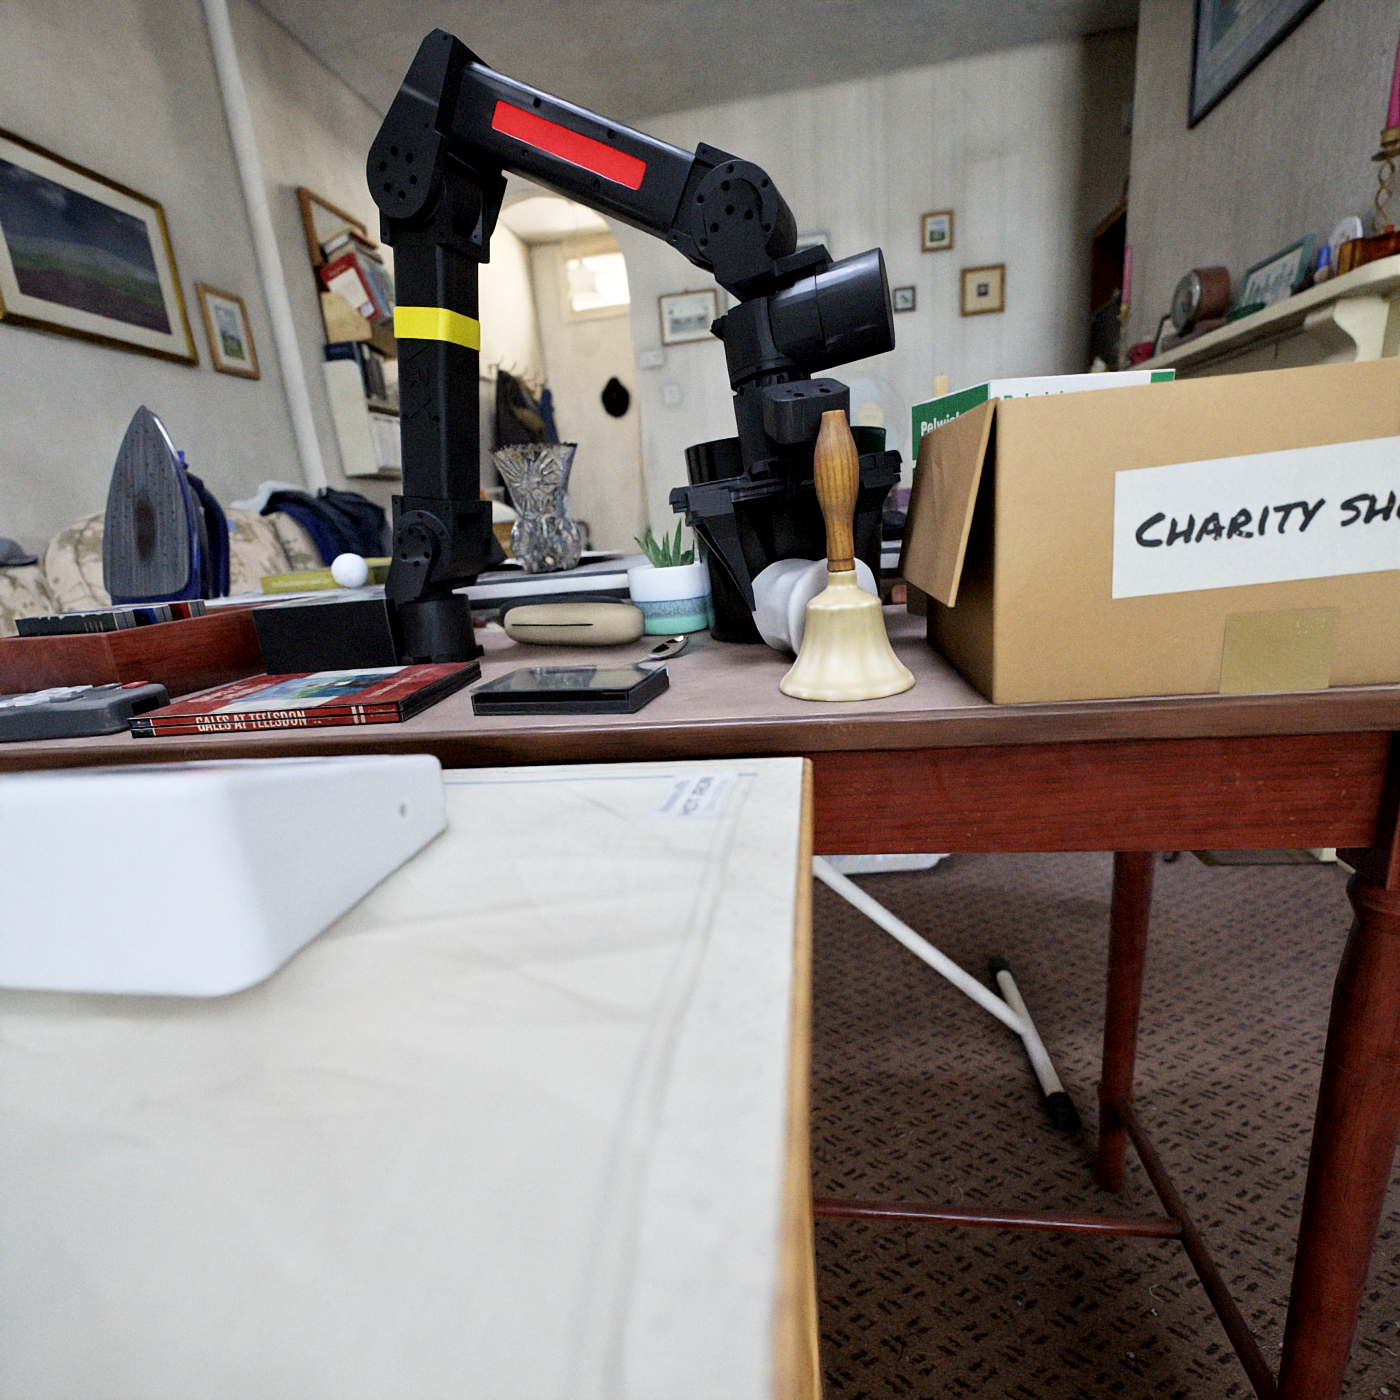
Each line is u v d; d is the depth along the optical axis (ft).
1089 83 11.050
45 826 0.615
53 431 6.496
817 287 1.612
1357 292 4.440
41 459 6.385
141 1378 0.347
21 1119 0.520
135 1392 0.342
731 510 1.715
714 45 10.392
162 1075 0.552
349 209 10.414
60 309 6.563
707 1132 0.460
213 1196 0.443
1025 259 11.768
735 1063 0.516
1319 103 5.234
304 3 8.897
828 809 1.515
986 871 5.638
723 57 10.684
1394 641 1.210
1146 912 2.655
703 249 1.660
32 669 2.006
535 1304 0.364
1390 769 1.330
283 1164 0.462
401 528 2.130
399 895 0.802
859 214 11.929
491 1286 0.374
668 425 13.229
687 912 0.712
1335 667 1.230
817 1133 3.422
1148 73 7.779
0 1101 0.540
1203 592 1.222
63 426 6.585
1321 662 1.229
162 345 7.580
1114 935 2.724
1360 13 4.820
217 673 2.227
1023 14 10.329
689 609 2.378
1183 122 7.107
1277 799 1.380
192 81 8.148
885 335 1.623
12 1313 0.383
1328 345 4.813
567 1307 0.361
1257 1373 1.959
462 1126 0.479
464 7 9.205
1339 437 1.140
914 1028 4.042
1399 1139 3.129
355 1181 0.445
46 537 6.399
